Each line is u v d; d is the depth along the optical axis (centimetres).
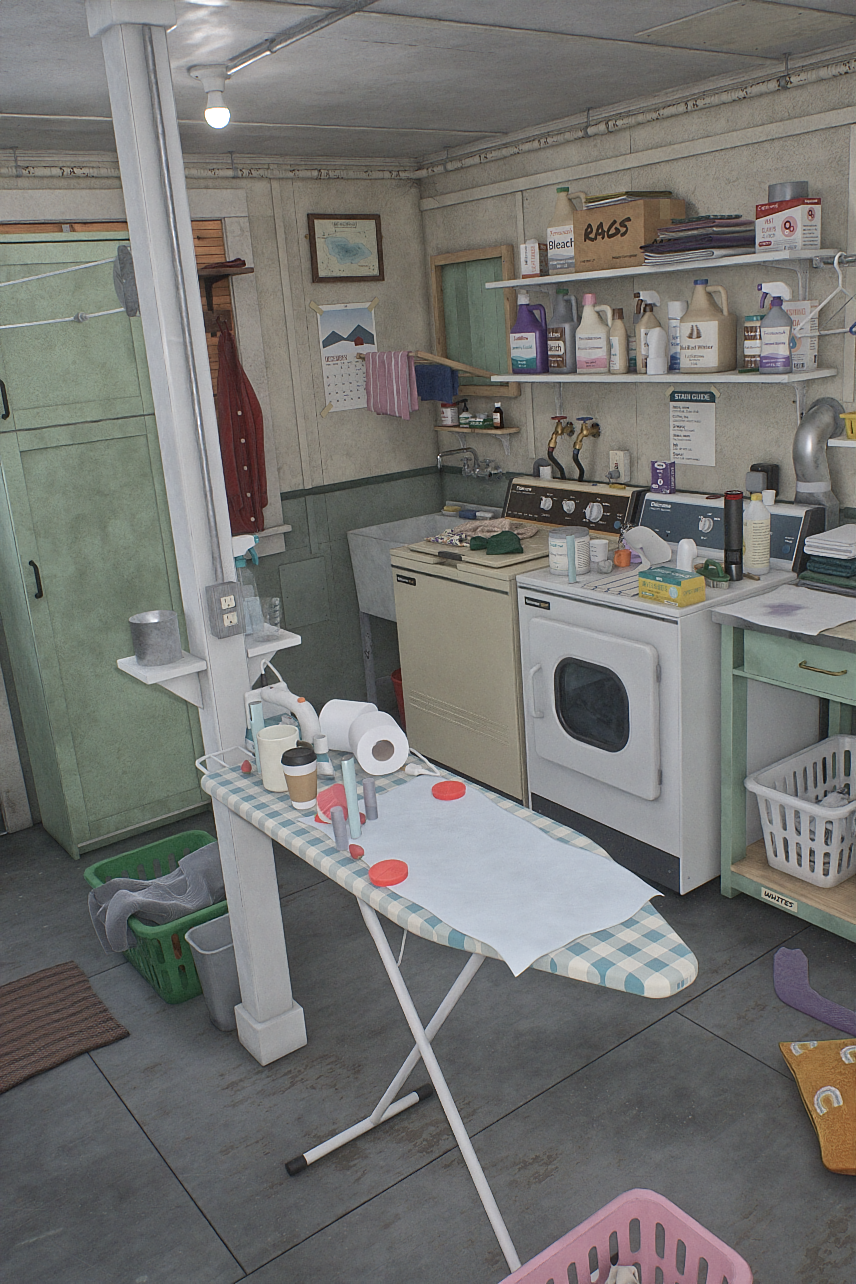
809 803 295.5
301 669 470.6
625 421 396.9
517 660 360.6
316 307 441.5
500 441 456.3
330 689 481.7
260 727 216.1
